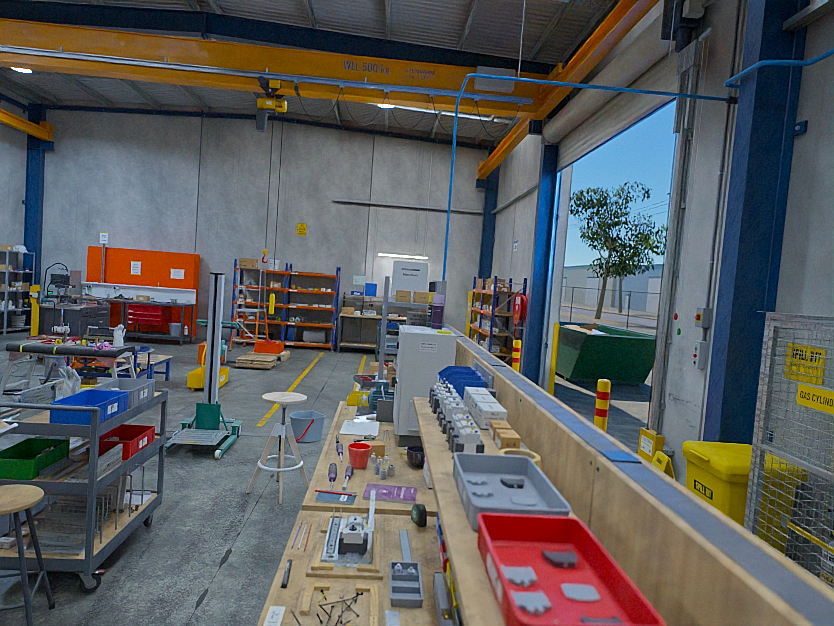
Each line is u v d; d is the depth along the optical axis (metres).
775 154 3.696
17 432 2.808
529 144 10.657
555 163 8.596
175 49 7.768
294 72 7.883
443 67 8.006
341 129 13.280
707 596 0.720
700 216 4.631
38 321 9.456
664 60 5.317
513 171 11.894
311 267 13.494
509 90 7.981
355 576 1.604
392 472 2.453
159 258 12.817
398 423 2.897
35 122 12.800
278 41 8.241
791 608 0.600
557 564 0.841
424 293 4.006
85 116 12.980
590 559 0.853
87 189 13.075
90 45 7.698
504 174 12.826
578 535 0.907
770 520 3.209
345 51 8.307
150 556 3.348
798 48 3.621
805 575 0.677
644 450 4.869
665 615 0.816
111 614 2.778
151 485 4.411
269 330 13.519
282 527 3.849
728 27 4.437
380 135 13.397
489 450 1.433
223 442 5.625
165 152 13.134
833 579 2.840
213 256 13.338
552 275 8.577
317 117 13.300
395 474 2.490
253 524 3.862
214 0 8.018
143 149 13.100
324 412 7.159
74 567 2.864
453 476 1.200
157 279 12.842
